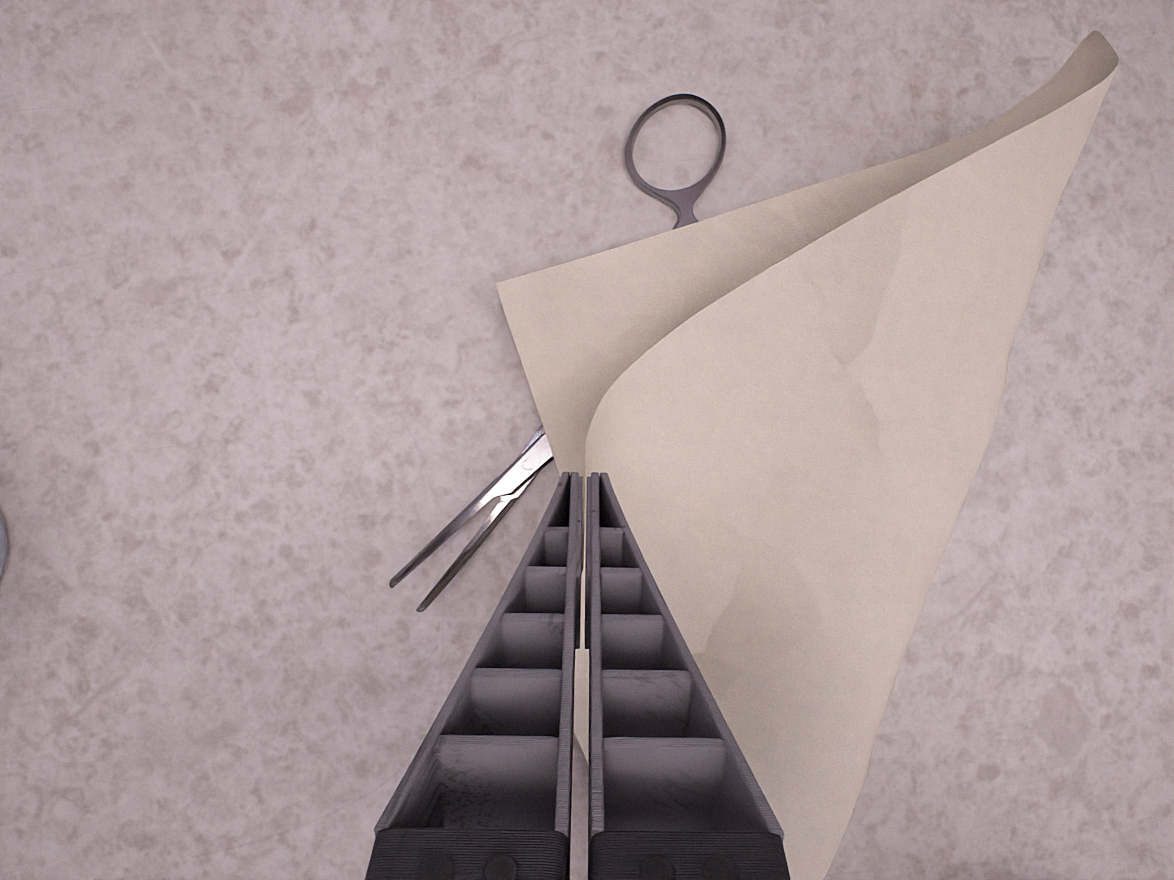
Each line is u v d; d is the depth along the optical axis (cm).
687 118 25.5
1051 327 25.8
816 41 25.9
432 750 11.8
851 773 21.8
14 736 23.7
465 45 25.3
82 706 23.8
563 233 25.2
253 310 24.6
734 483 23.3
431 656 24.4
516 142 25.2
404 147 25.0
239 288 24.6
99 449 24.2
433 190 25.0
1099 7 26.4
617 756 11.9
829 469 22.4
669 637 14.2
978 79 26.1
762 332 22.4
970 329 21.8
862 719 21.7
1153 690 25.5
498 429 24.8
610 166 25.3
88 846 23.7
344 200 24.9
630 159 25.0
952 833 25.0
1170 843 25.3
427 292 24.9
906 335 21.8
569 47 25.4
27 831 23.6
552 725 13.7
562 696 12.7
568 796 11.0
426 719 24.3
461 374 24.8
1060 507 25.6
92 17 24.7
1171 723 25.5
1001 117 25.4
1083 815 25.2
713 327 22.5
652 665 14.9
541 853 10.2
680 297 24.7
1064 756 25.2
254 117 24.8
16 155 24.4
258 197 24.7
